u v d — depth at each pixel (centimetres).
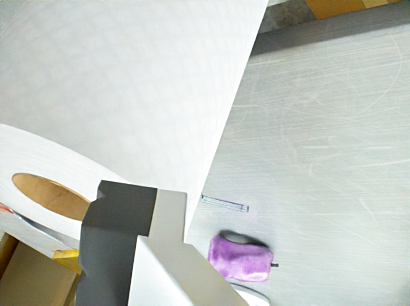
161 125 18.2
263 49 43.6
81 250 6.4
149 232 6.4
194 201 20.7
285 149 55.1
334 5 97.1
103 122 16.7
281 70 43.7
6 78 17.0
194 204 20.9
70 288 438.1
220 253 80.6
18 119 15.9
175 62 19.3
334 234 71.5
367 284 86.8
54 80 16.8
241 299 5.3
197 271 5.7
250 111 50.8
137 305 6.4
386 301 92.4
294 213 69.3
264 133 53.6
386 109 43.7
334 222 67.9
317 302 107.1
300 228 73.3
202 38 20.7
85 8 18.7
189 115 19.5
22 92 16.5
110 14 18.7
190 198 20.0
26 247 475.9
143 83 18.1
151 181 17.4
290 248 82.0
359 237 69.8
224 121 23.3
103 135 16.5
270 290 109.6
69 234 26.1
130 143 17.1
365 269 80.4
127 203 7.0
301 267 89.0
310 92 45.1
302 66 42.4
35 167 18.4
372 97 42.9
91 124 16.5
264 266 80.4
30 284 445.0
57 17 18.5
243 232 82.1
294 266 89.7
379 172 53.2
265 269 80.5
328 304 106.0
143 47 18.6
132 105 17.5
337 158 53.4
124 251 6.4
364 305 98.9
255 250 81.3
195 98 19.9
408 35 35.5
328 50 39.7
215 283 5.5
